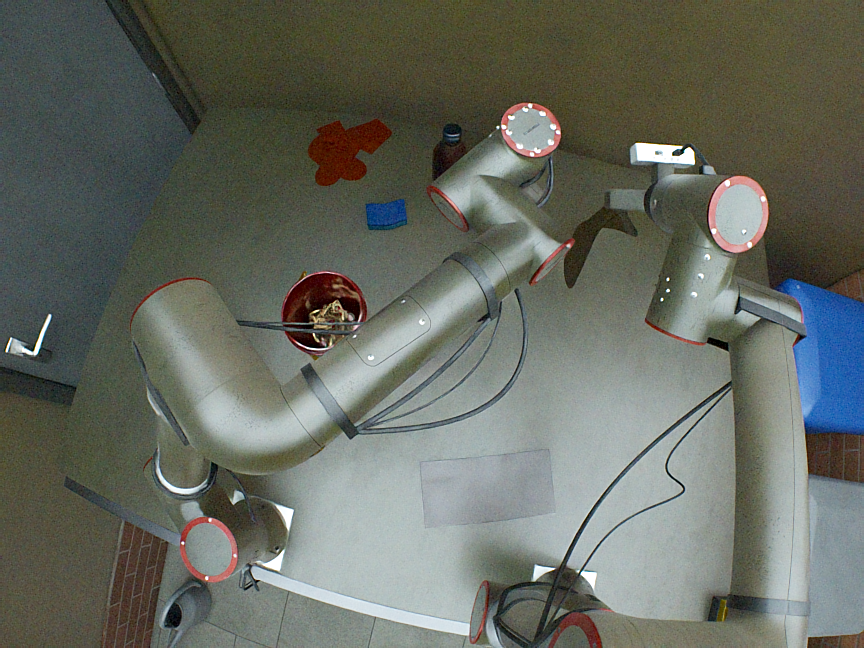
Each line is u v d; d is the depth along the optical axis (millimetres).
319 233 1007
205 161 1095
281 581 759
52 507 918
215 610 1479
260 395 367
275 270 977
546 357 909
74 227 902
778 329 356
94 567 1096
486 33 866
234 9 879
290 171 1071
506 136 476
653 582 746
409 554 780
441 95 1101
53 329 894
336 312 908
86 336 1028
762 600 243
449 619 736
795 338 368
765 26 600
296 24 921
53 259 853
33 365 837
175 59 1069
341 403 379
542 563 771
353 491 821
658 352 910
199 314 384
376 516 805
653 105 925
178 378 351
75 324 976
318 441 377
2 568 712
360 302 801
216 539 585
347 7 855
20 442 803
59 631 893
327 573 765
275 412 361
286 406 367
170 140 1195
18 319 771
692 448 838
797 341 370
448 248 992
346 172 1063
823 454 1209
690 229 374
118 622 1193
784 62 653
